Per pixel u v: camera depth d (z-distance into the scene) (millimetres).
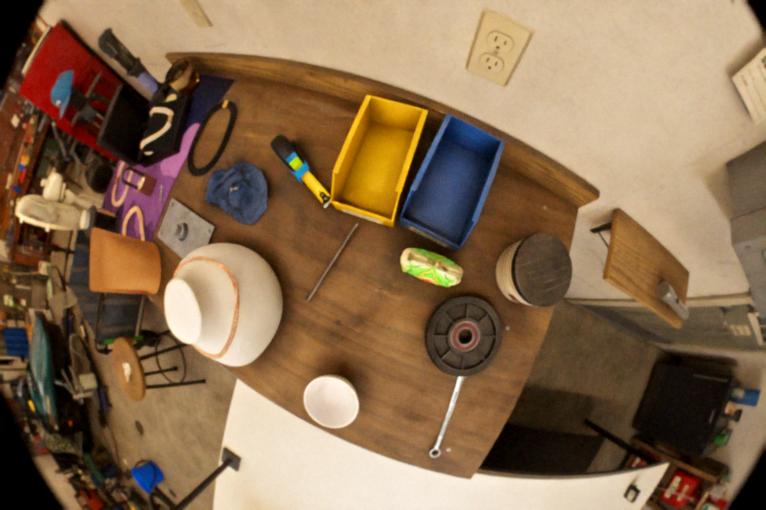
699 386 647
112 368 1162
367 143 478
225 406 1190
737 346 367
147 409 1131
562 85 264
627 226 397
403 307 433
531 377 1239
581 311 1297
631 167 301
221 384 1215
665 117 183
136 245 376
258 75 502
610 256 394
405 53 345
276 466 469
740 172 101
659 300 371
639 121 223
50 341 581
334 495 458
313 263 445
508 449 962
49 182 316
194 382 1116
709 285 342
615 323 1263
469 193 462
